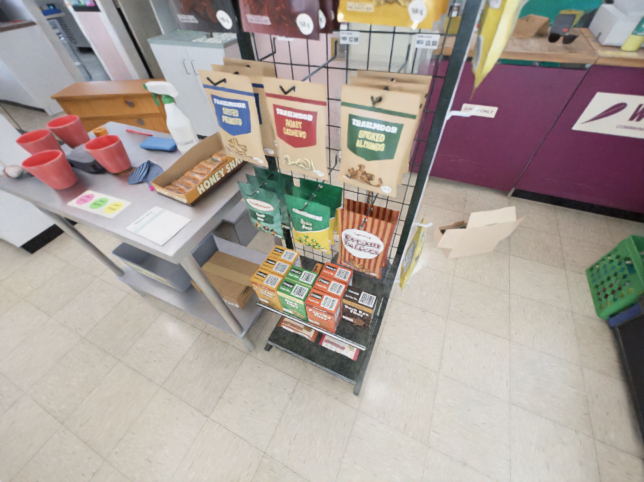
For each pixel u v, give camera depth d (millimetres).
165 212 758
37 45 3228
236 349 1344
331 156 2504
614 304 1275
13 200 1685
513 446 1039
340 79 2148
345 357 1178
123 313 1513
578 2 2010
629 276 1239
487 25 279
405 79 432
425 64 1612
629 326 1200
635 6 1271
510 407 1124
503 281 1526
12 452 1107
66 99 2572
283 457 1052
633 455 1004
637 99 1342
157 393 1228
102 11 2627
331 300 849
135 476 1036
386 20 325
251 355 1321
